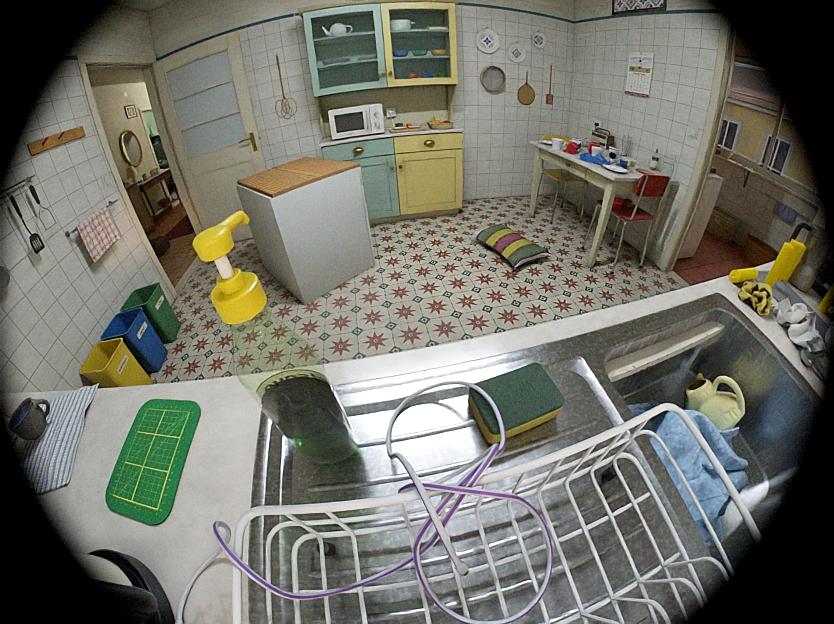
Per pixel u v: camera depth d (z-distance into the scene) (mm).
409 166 2476
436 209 2779
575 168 1957
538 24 2025
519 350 380
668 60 1286
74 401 314
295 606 152
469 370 363
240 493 248
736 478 268
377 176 2484
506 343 396
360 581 165
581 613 130
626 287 1851
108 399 329
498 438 281
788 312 305
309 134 2470
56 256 921
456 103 2513
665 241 1904
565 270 2051
